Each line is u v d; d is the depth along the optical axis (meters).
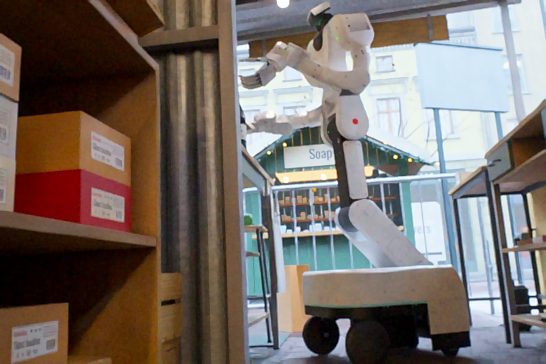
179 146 1.442
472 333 2.987
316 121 2.660
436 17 3.925
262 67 2.196
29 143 0.845
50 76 1.070
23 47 0.935
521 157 2.189
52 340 0.789
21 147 0.846
